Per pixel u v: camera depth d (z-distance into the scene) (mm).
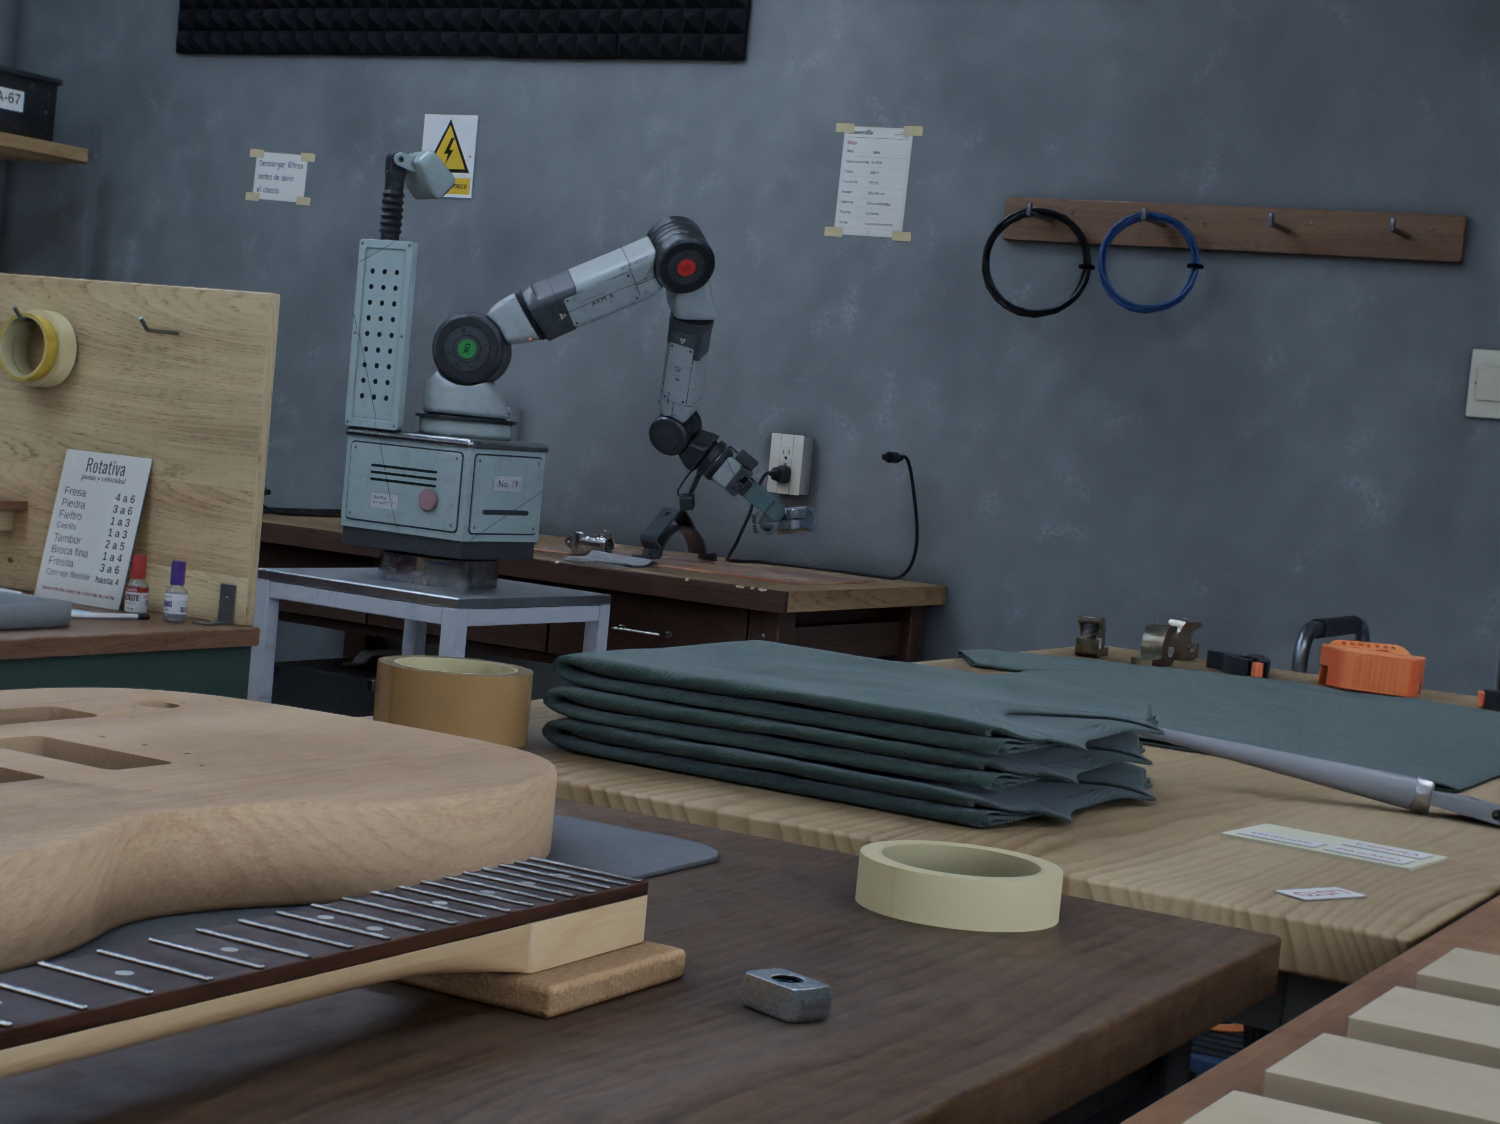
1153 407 4352
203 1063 790
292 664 4668
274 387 5352
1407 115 4126
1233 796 1662
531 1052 841
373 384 3816
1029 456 4471
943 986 1002
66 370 3137
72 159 5402
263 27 5335
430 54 5120
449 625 3615
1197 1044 3856
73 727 1167
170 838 975
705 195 4807
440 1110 763
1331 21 4189
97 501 3110
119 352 3108
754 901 1142
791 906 1138
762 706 1497
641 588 4124
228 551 3021
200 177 5453
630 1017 902
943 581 4558
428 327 5144
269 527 4524
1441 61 4097
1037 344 4461
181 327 3056
